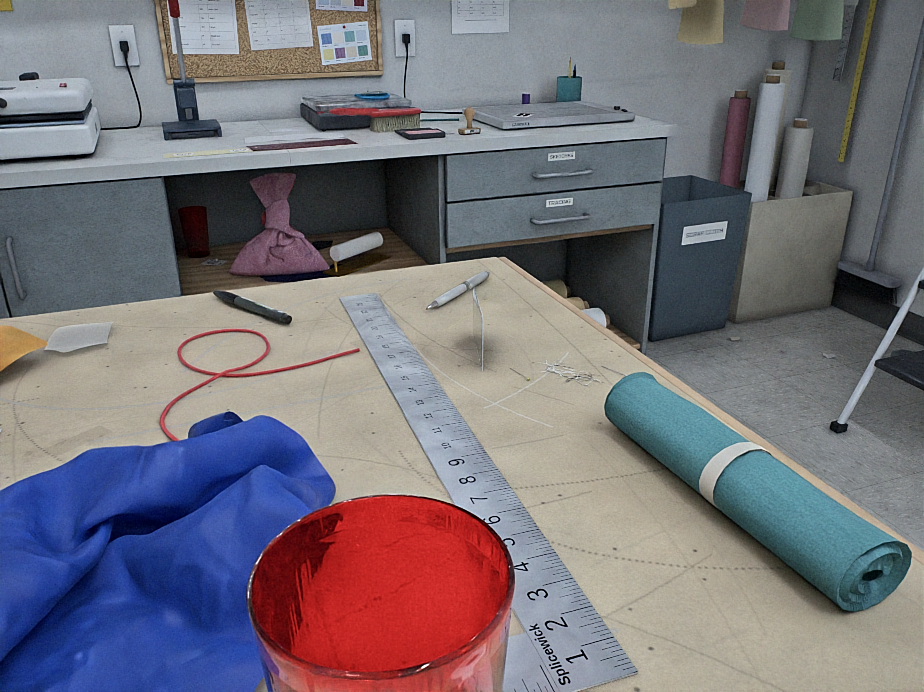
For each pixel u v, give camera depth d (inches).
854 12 117.81
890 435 92.65
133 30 92.12
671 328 118.39
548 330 32.75
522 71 111.61
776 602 18.01
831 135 126.66
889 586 17.97
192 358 30.48
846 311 128.65
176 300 36.36
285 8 96.98
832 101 125.44
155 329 33.19
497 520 20.79
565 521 20.85
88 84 84.22
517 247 120.75
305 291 37.34
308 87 102.02
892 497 81.27
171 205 100.22
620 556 19.53
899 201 116.69
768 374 107.76
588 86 116.17
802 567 17.98
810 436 92.59
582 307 113.87
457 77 108.57
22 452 24.25
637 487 22.26
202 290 87.94
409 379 28.49
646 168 95.98
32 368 29.77
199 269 94.76
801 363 110.88
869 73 118.18
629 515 21.07
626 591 18.38
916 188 113.71
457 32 106.07
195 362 30.15
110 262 77.83
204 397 27.50
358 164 106.86
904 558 17.76
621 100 119.01
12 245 74.09
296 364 29.91
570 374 28.94
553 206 93.35
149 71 94.73
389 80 105.40
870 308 124.48
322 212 107.64
